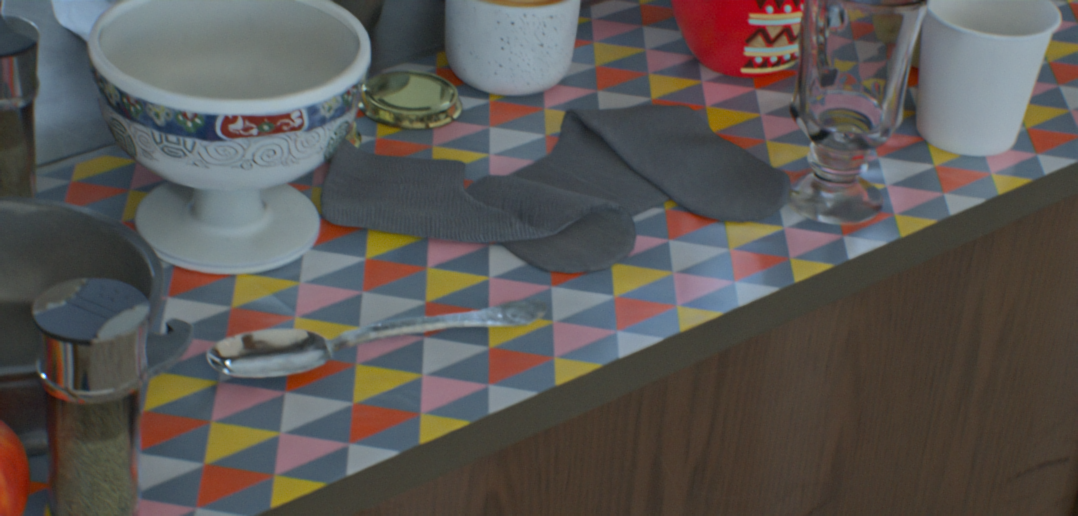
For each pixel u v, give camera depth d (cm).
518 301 129.7
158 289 117.2
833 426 178.9
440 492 150.1
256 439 117.3
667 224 138.6
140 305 105.8
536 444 154.6
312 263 131.7
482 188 138.7
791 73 156.9
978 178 146.6
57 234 123.9
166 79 134.0
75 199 135.5
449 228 134.4
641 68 155.7
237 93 135.2
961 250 179.9
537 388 123.1
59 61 150.6
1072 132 152.9
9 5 156.8
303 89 134.6
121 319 104.8
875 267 140.1
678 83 154.3
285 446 117.0
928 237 142.6
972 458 196.3
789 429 174.9
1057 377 200.0
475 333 127.1
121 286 107.0
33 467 113.9
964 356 187.6
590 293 131.5
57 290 106.3
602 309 130.1
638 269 134.0
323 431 118.3
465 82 150.8
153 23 133.0
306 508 115.2
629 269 134.0
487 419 121.6
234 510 112.3
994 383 193.0
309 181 139.5
